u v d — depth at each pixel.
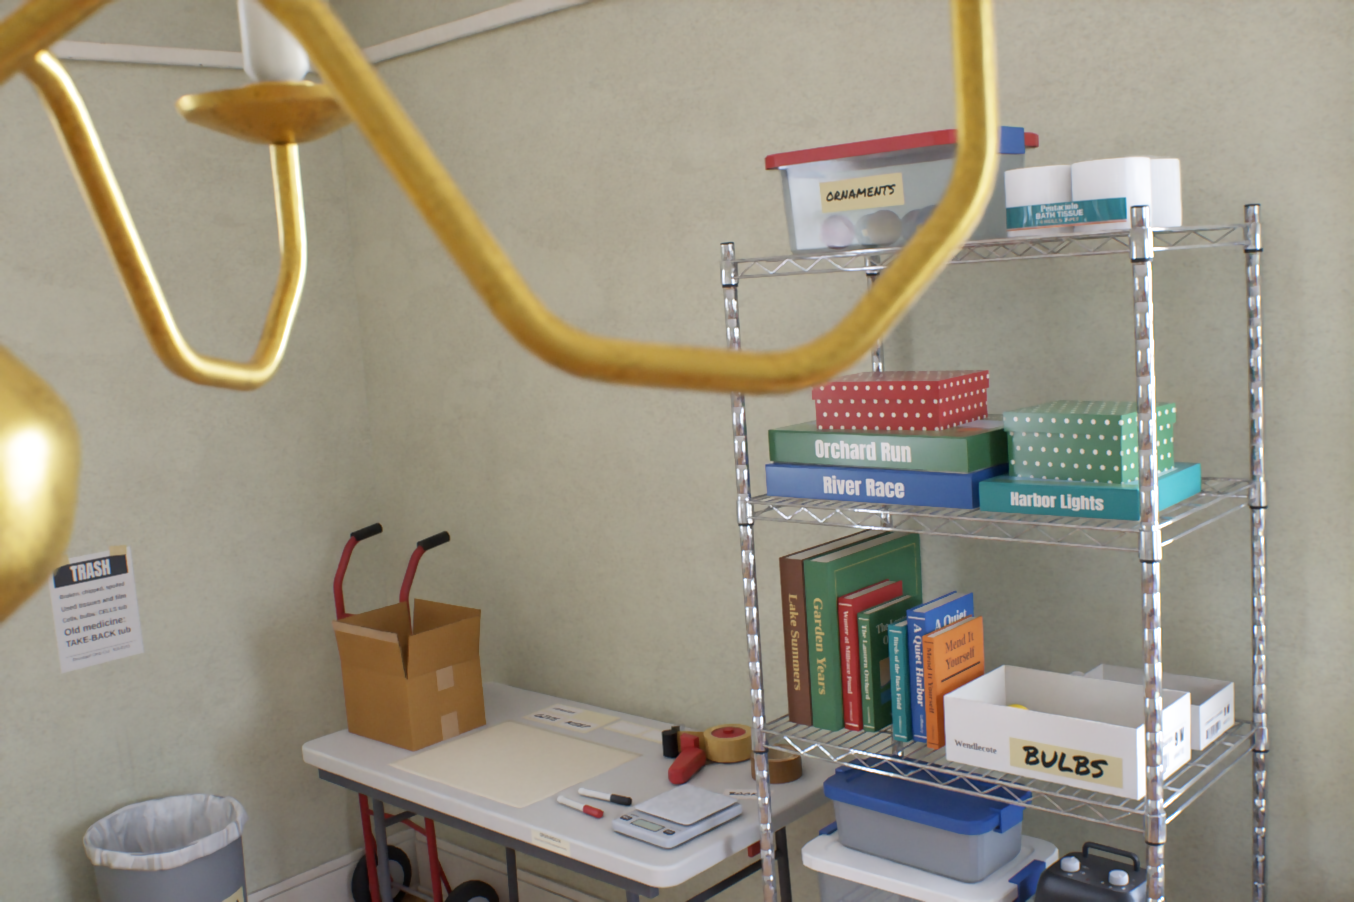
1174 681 2.262
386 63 3.608
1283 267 2.116
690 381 0.292
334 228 3.792
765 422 2.890
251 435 3.625
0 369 0.262
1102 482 1.946
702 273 2.951
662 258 3.025
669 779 2.775
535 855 2.649
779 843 2.872
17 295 3.154
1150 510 1.817
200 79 3.475
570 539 3.374
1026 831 2.591
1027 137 2.139
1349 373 2.070
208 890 3.128
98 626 3.326
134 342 3.373
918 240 0.299
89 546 3.305
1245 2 2.094
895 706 2.247
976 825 2.191
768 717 3.007
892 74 2.553
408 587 3.491
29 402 0.262
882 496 2.163
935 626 2.223
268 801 3.697
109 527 3.341
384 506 3.910
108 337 3.322
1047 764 2.024
